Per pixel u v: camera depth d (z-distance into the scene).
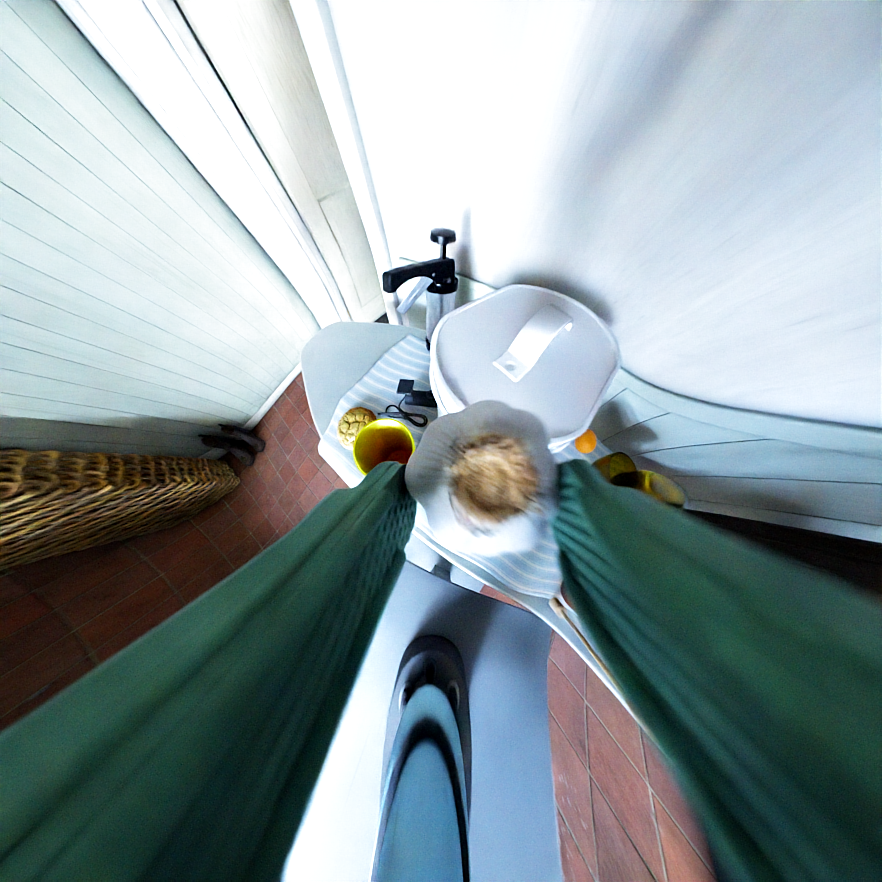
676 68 0.188
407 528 0.069
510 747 0.330
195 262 0.852
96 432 0.975
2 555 0.906
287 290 1.040
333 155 0.857
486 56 0.226
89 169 0.752
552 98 0.211
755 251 0.207
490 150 0.242
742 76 0.183
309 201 0.839
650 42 0.189
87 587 1.068
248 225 0.809
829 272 0.209
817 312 0.222
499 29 0.218
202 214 0.832
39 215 0.751
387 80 0.280
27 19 0.706
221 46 0.704
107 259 0.795
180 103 0.705
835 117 0.182
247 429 1.317
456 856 0.238
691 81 0.187
